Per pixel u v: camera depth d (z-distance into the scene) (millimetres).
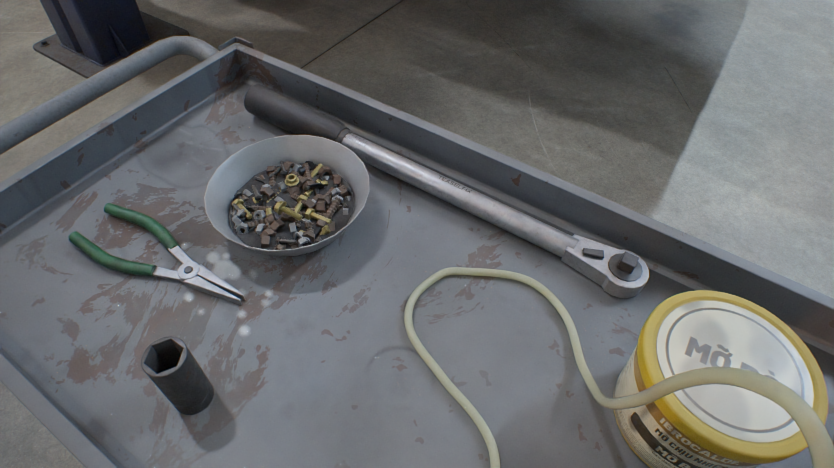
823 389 307
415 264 470
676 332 333
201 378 362
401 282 457
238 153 504
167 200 515
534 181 497
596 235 495
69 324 421
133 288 446
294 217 465
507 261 474
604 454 364
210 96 628
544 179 489
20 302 433
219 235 487
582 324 433
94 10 1900
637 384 336
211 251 474
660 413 315
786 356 323
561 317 437
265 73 629
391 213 510
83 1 1851
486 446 366
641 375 323
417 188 533
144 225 481
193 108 613
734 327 336
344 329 425
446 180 505
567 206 493
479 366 406
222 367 401
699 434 290
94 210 504
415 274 463
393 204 518
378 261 471
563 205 495
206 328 423
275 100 566
